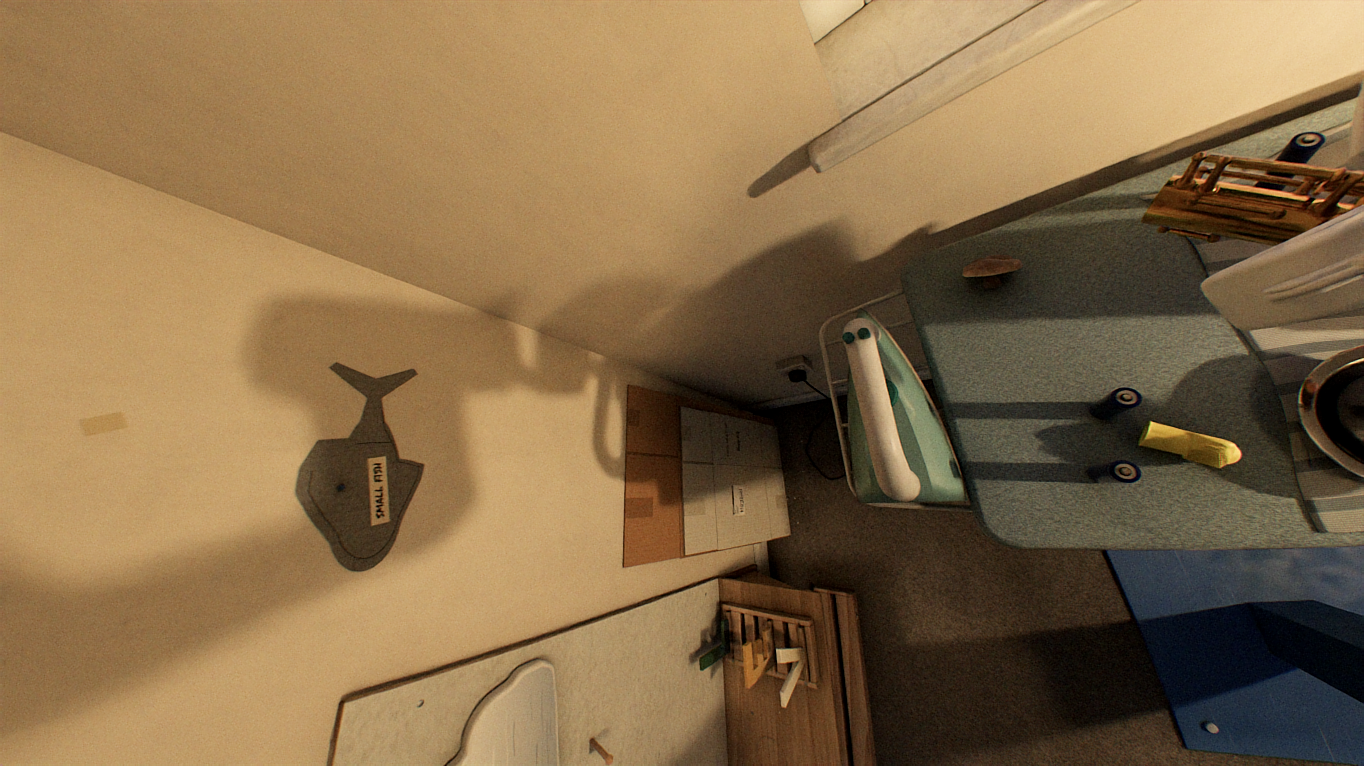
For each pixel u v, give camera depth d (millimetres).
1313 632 453
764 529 1164
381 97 304
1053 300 348
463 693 471
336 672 399
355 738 376
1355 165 93
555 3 248
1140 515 271
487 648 535
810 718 753
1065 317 338
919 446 350
